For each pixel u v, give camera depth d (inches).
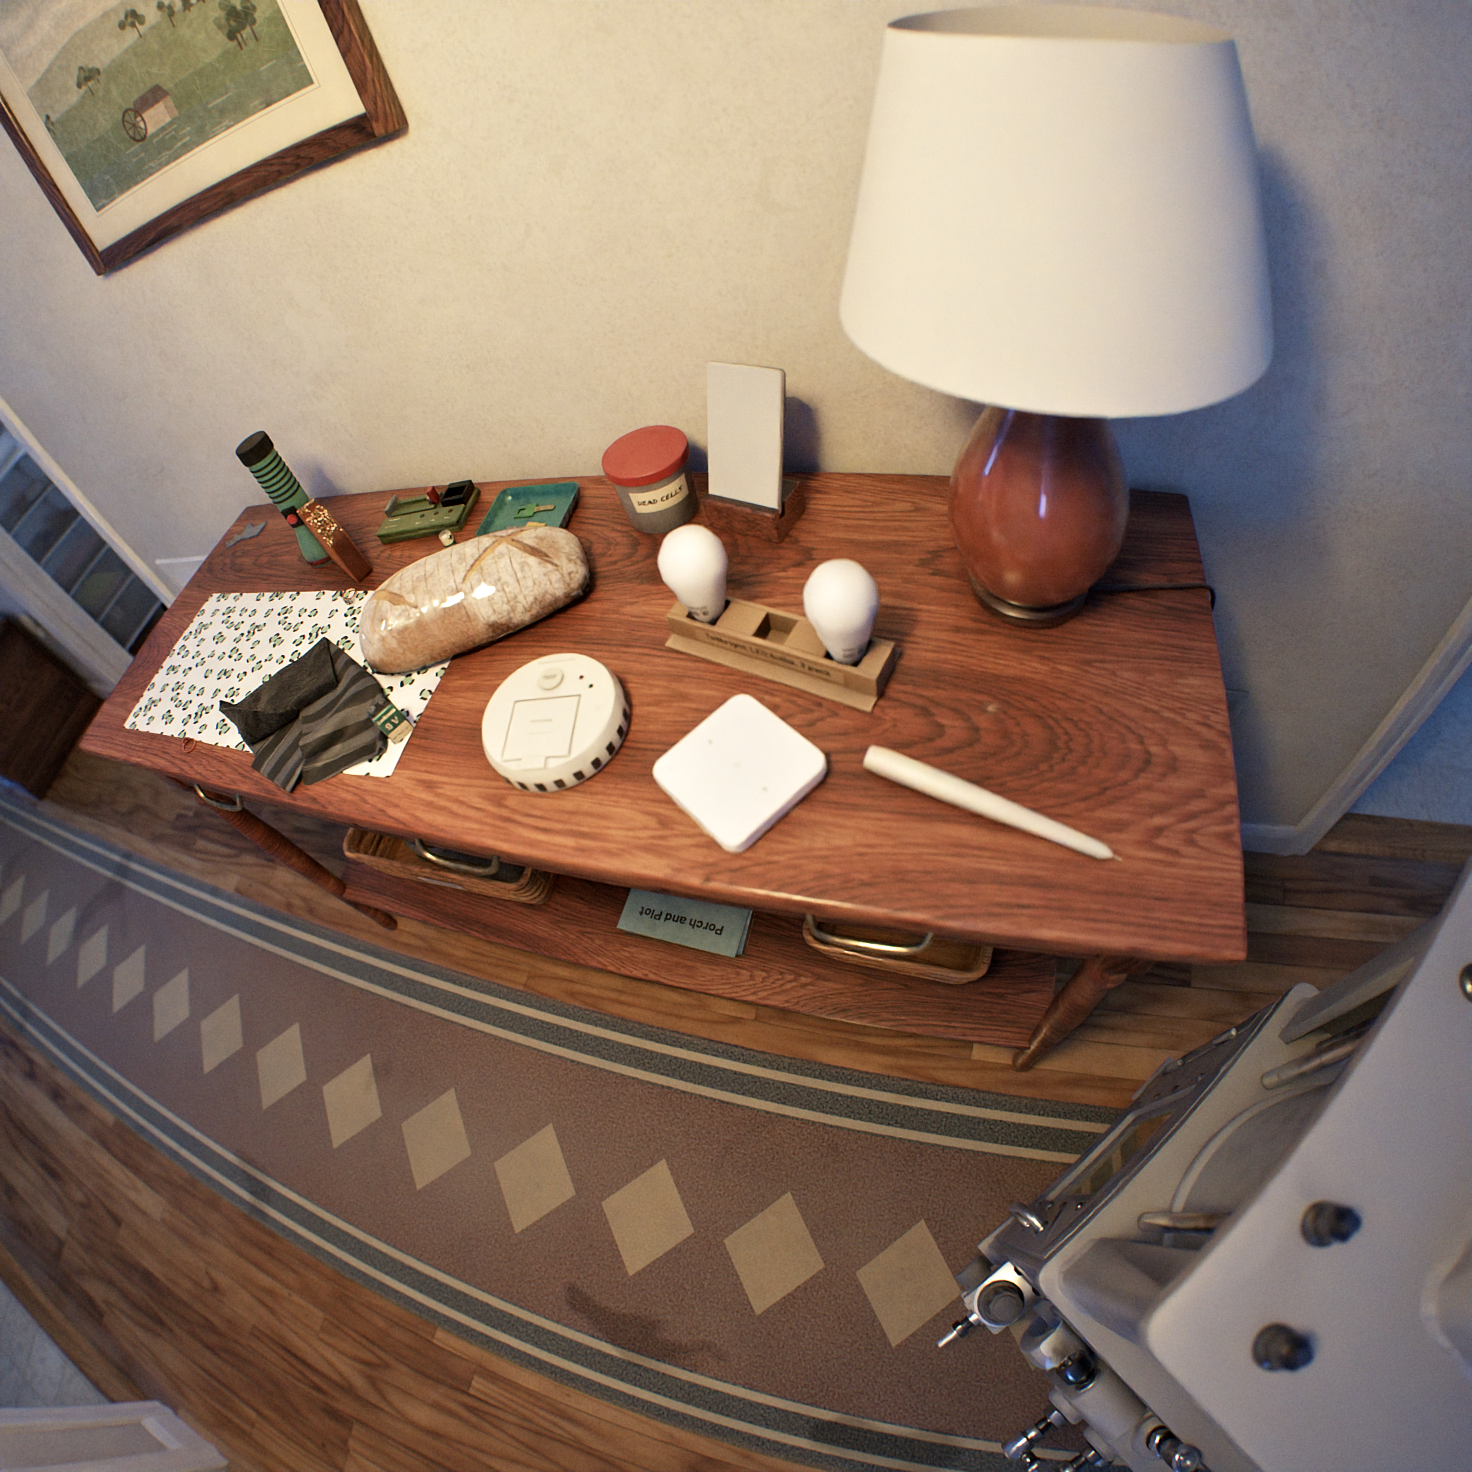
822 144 20.76
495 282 28.28
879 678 24.28
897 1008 41.28
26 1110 56.89
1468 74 10.65
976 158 11.79
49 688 84.43
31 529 105.43
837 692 25.19
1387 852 44.36
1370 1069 13.28
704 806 23.10
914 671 25.17
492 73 20.40
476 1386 38.89
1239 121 10.23
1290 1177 12.66
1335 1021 23.93
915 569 27.75
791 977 43.75
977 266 13.21
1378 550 25.91
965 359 14.65
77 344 35.03
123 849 74.18
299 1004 58.18
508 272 27.75
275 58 19.63
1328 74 13.04
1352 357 20.04
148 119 21.77
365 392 35.12
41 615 74.33
